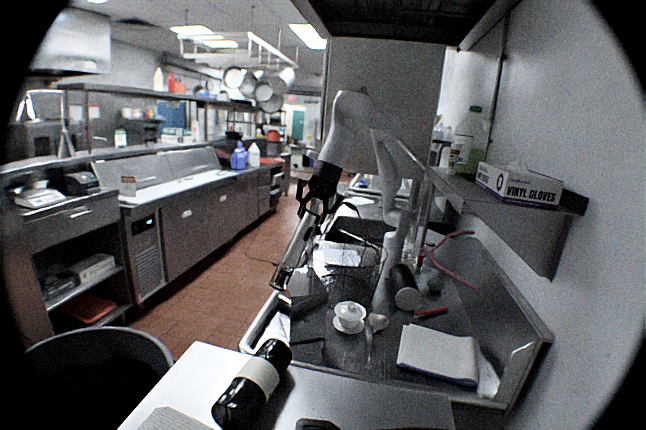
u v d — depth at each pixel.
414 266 1.386
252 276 2.960
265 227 4.330
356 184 3.496
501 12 1.110
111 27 3.673
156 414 0.526
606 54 0.512
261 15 3.279
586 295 0.535
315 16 1.461
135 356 0.941
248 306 2.481
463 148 1.009
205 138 3.355
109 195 1.731
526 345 0.626
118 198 1.812
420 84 1.361
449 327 1.035
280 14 3.215
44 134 2.897
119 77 4.655
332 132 0.765
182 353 1.888
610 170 0.508
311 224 0.801
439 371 0.810
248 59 3.385
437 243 1.457
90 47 3.005
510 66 1.074
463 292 1.209
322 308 0.889
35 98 3.252
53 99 3.552
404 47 1.328
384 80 1.386
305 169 8.210
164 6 2.988
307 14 1.439
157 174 2.374
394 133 1.000
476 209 0.677
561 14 0.695
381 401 0.636
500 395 0.673
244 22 3.564
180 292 2.560
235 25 3.705
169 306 2.350
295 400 0.621
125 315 2.032
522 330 0.694
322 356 0.855
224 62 3.444
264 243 3.773
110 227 1.880
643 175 0.414
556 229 0.652
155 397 0.576
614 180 0.494
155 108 5.657
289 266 0.802
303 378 0.682
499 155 1.120
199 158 2.977
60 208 1.408
